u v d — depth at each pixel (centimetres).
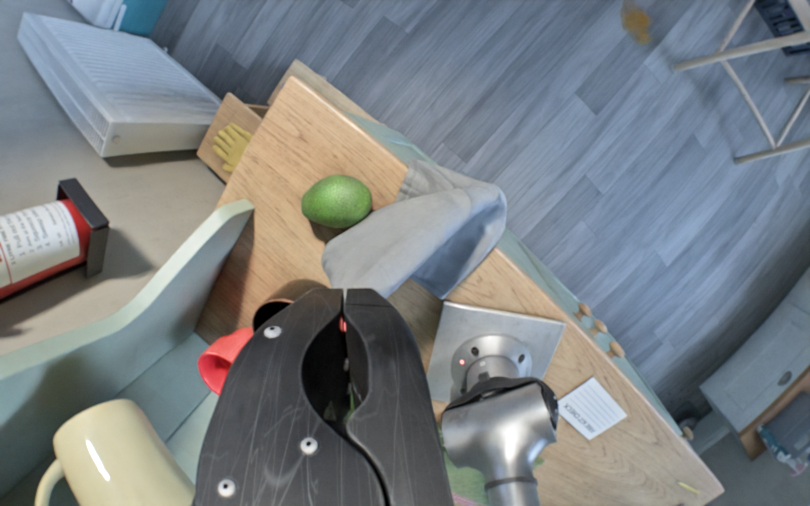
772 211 94.4
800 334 85.3
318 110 31.8
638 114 96.9
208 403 38.9
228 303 42.5
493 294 36.0
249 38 107.6
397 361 9.3
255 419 7.1
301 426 7.1
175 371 38.5
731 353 121.2
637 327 125.1
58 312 31.1
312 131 32.7
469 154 113.1
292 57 108.9
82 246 34.4
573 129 103.7
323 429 7.1
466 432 27.0
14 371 11.3
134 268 47.6
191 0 102.9
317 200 29.4
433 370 39.7
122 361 27.0
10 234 22.5
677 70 84.9
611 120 99.9
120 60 68.1
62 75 47.0
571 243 118.0
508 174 113.3
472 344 36.3
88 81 50.2
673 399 135.6
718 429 123.4
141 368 33.4
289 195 35.6
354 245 22.7
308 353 9.8
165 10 105.1
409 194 33.3
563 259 120.6
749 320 113.5
